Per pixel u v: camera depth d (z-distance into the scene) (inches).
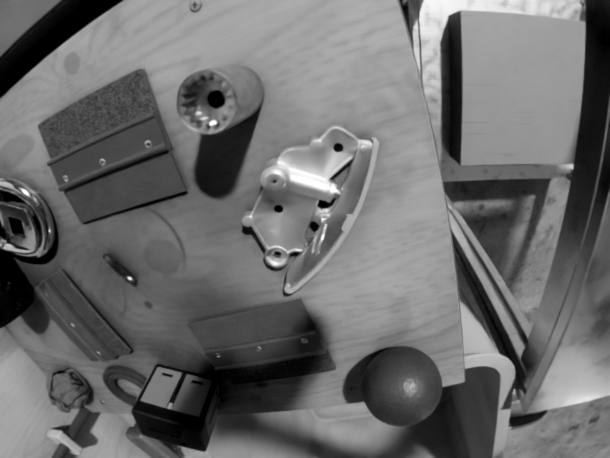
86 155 7.32
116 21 6.02
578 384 11.18
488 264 20.11
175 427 9.43
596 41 6.78
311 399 11.48
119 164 7.33
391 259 8.42
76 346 11.59
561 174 35.82
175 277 9.23
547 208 43.73
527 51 26.25
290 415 30.03
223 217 8.19
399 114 6.74
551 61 26.30
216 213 8.15
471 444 23.82
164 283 9.38
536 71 27.01
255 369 10.67
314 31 6.07
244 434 22.24
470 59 27.41
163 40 6.24
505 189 43.08
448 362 10.13
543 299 11.47
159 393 10.18
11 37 5.86
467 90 28.82
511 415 68.76
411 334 9.60
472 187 43.42
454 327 9.39
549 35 25.14
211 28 6.11
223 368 10.51
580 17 26.54
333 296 9.10
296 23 6.01
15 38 5.88
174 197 8.02
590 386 11.27
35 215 8.05
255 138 7.22
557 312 10.41
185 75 6.61
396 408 7.93
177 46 6.31
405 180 7.42
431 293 8.84
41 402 12.70
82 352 11.73
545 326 11.23
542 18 24.48
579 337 9.87
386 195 7.63
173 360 11.10
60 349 11.91
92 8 7.30
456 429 29.26
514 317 15.76
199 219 8.26
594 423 72.39
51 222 8.43
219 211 8.12
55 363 12.57
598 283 8.74
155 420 9.38
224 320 9.67
